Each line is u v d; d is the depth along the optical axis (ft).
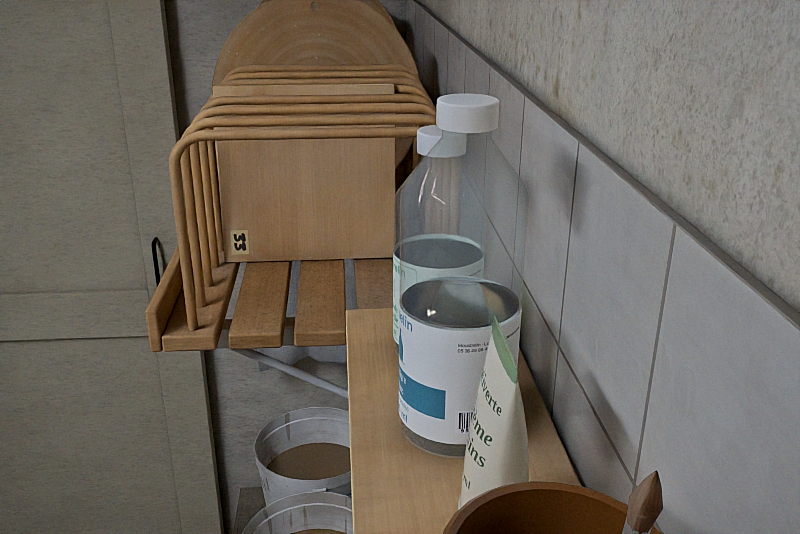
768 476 0.914
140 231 5.688
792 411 0.861
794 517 0.863
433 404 1.623
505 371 1.246
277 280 2.922
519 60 2.244
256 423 6.674
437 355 1.572
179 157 2.321
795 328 0.851
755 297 0.932
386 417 1.817
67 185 5.545
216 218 3.127
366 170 3.015
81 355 6.098
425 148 1.845
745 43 0.996
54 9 5.069
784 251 0.917
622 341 1.382
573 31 1.718
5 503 6.608
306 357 6.184
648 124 1.312
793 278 0.900
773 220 0.939
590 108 1.608
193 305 2.517
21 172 5.482
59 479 6.552
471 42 2.981
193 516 6.772
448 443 1.649
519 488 1.041
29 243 5.696
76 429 6.367
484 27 2.729
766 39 0.947
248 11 5.320
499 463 1.296
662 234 1.196
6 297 5.815
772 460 0.905
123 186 5.579
